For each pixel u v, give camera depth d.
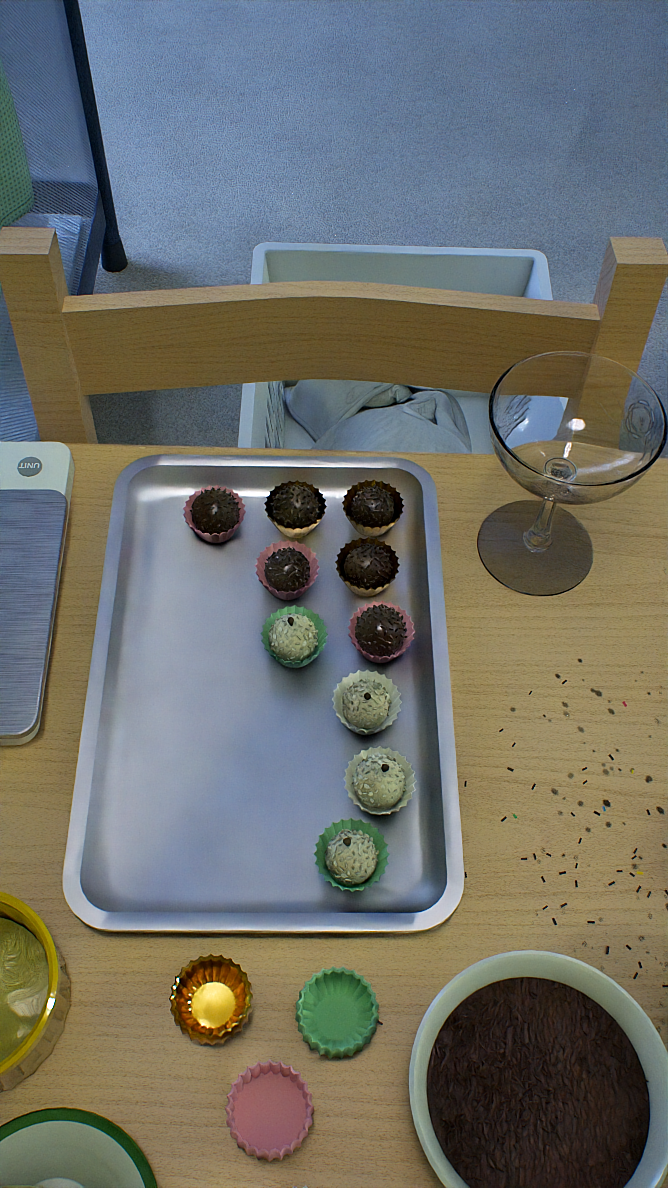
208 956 0.513
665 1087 0.469
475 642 0.646
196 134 2.127
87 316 0.670
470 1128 0.469
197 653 0.636
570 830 0.583
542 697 0.627
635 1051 0.487
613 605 0.662
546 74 2.266
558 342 0.691
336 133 2.139
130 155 2.087
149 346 0.698
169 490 0.698
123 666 0.627
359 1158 0.496
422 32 2.341
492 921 0.556
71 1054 0.517
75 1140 0.486
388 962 0.543
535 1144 0.464
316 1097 0.509
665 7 2.418
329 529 0.687
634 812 0.590
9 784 0.590
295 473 0.694
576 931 0.554
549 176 2.081
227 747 0.604
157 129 2.133
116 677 0.620
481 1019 0.495
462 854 0.554
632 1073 0.481
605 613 0.659
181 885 0.561
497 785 0.597
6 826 0.577
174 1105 0.506
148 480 0.692
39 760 0.598
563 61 2.293
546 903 0.562
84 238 1.673
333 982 0.520
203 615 0.650
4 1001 0.507
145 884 0.561
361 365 0.728
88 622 0.647
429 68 2.268
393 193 2.042
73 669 0.630
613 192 2.059
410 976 0.540
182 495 0.698
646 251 0.643
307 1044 0.522
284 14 2.367
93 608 0.653
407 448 1.438
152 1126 0.501
